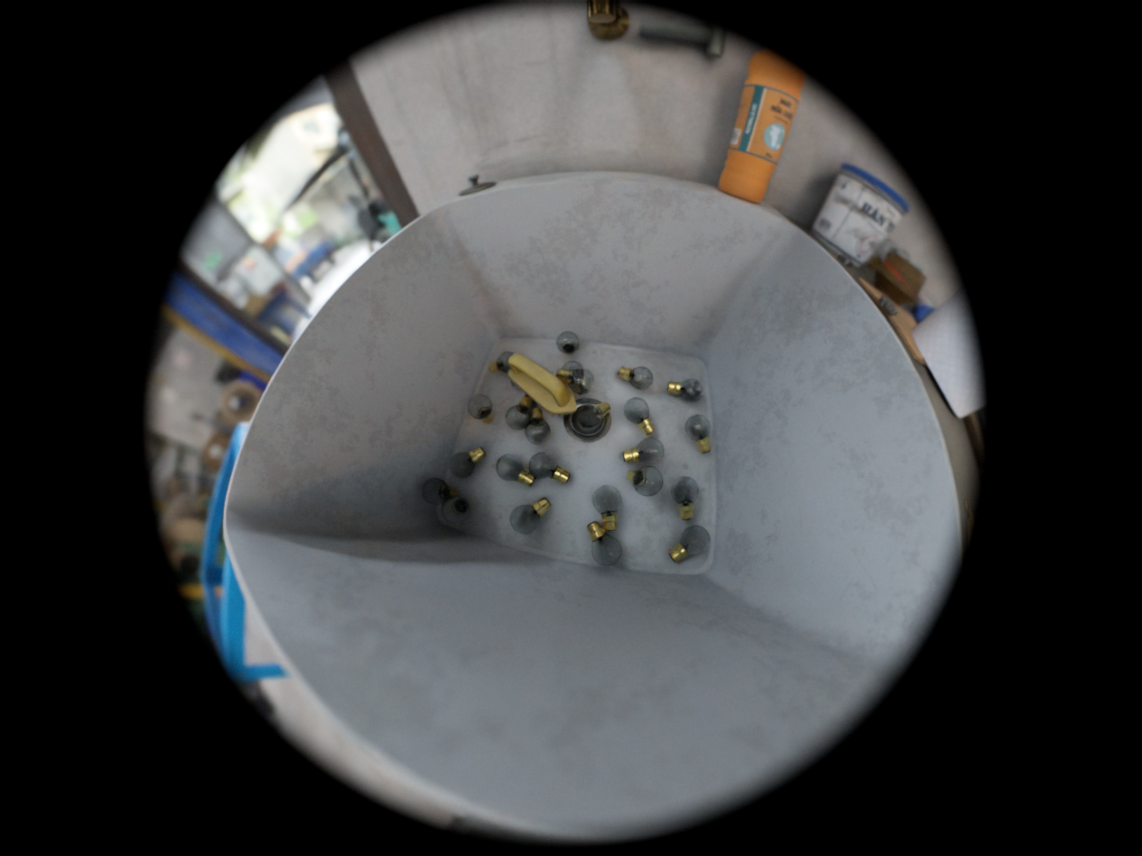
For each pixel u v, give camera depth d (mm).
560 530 316
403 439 265
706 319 326
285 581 55
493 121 155
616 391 404
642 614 154
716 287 266
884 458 66
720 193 164
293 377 114
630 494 328
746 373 269
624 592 202
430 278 258
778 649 71
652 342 413
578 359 442
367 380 199
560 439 376
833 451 118
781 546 153
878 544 55
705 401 378
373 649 55
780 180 137
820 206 131
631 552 292
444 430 353
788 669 50
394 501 249
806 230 157
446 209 219
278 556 67
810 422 150
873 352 77
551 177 207
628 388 404
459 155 203
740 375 285
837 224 106
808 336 151
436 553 207
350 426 183
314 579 74
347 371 171
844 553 82
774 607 124
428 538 243
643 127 149
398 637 71
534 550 305
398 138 148
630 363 427
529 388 381
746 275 229
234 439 207
